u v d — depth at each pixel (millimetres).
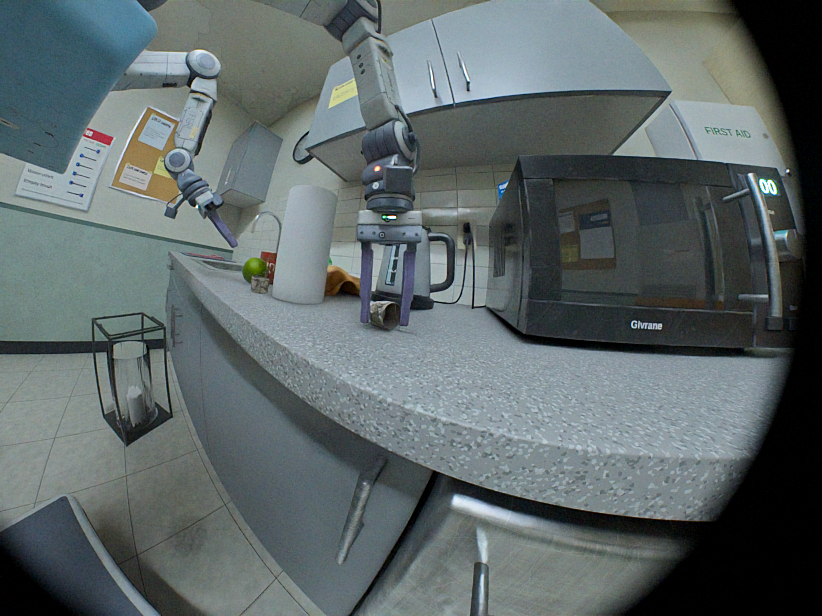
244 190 1254
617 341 91
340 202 947
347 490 113
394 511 84
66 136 73
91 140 565
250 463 212
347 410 98
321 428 148
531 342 168
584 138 274
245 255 1472
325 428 145
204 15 571
